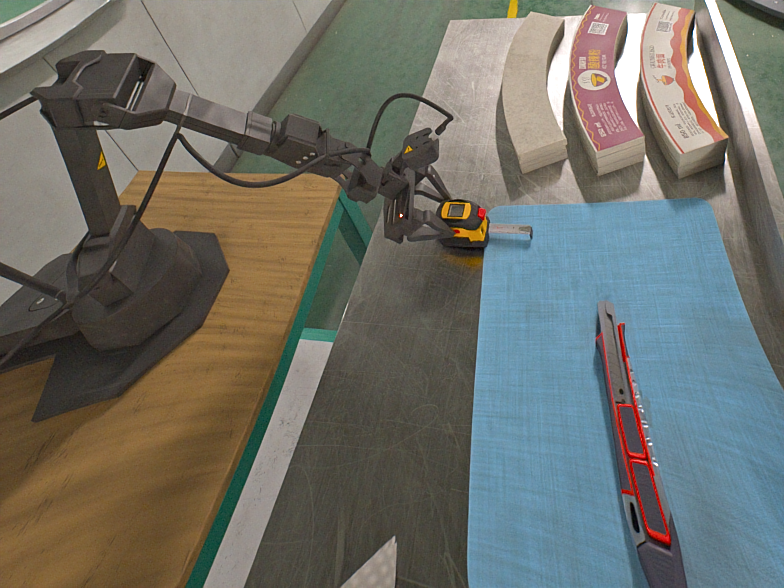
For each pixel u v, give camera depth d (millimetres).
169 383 659
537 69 1025
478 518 529
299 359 1176
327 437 600
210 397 633
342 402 622
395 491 555
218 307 724
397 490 556
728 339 602
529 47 1089
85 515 607
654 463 521
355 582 514
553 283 704
